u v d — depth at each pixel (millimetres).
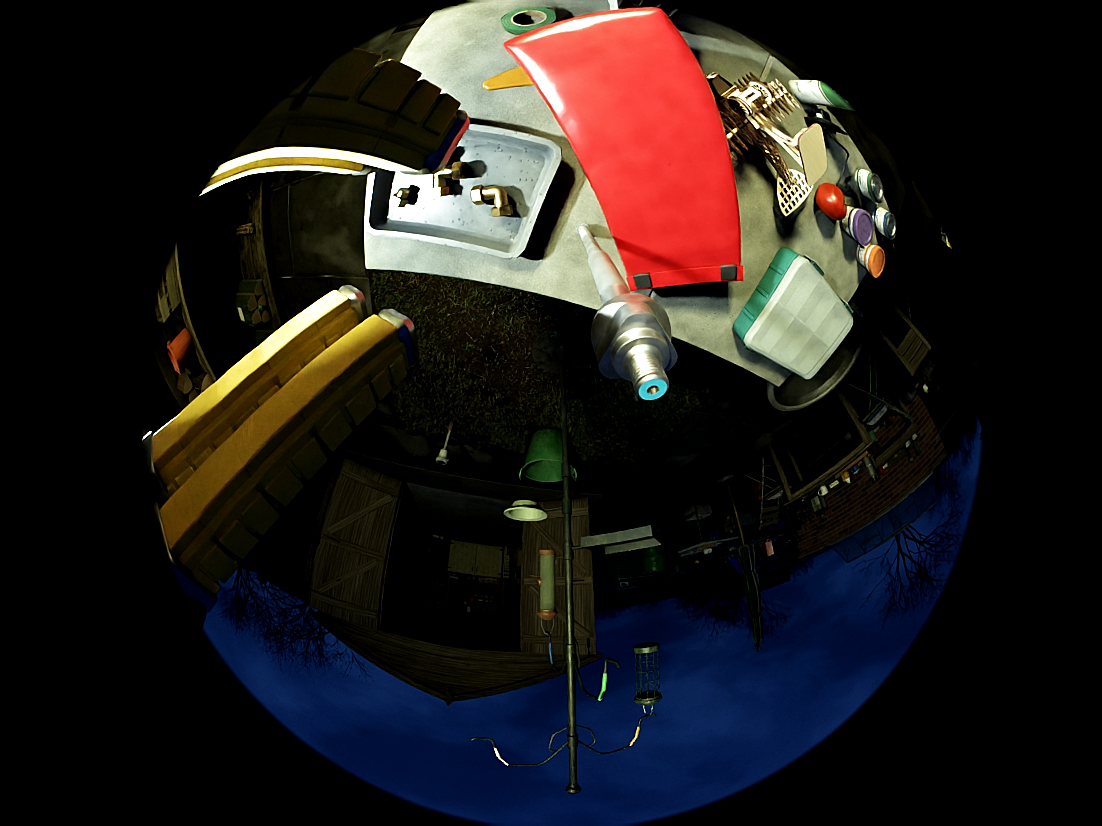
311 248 722
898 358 767
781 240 242
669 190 174
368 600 1697
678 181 162
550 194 239
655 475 2670
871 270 171
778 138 85
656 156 145
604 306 94
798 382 679
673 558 6944
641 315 82
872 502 1704
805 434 2215
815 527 2684
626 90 86
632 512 3685
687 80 58
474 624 4320
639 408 1791
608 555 5779
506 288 1096
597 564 5664
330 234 710
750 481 3150
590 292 350
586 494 2994
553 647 1939
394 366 68
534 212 235
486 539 5202
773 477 3175
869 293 787
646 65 54
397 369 70
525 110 146
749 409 1821
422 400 1682
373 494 2407
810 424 2054
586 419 1877
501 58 73
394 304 1101
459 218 252
